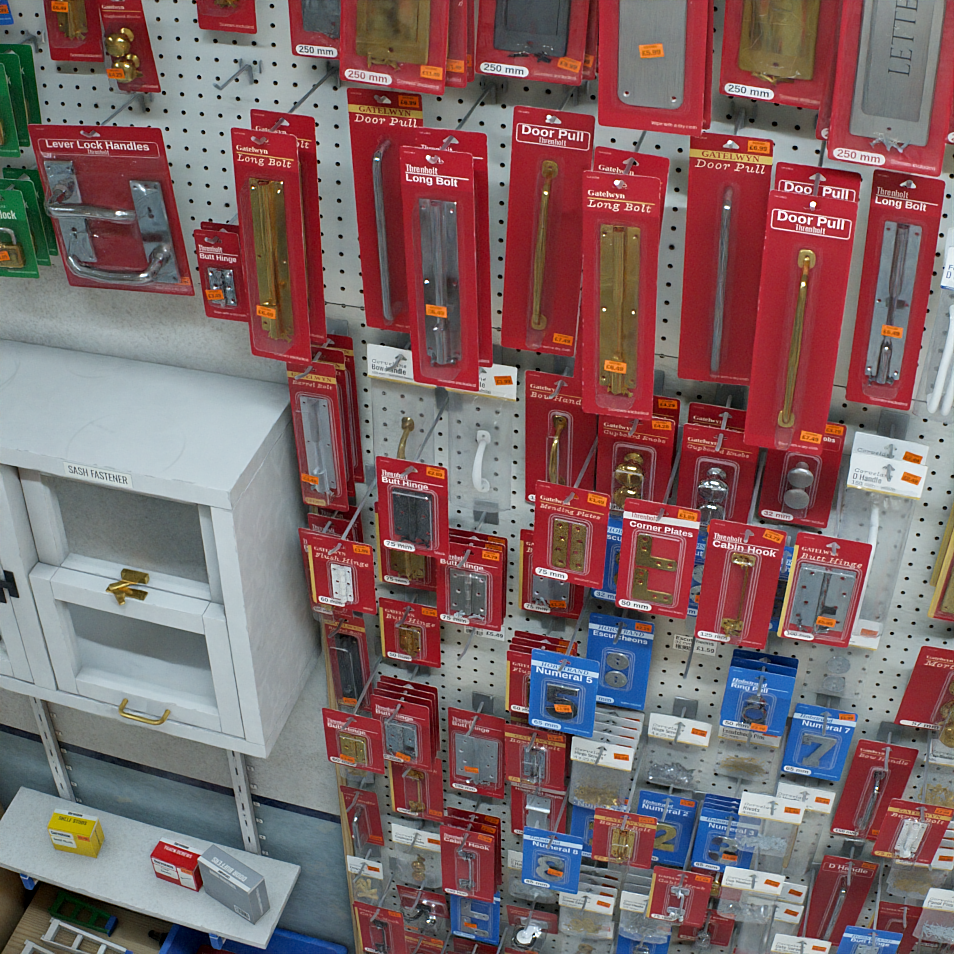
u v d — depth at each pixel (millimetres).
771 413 1513
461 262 1486
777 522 1841
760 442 1543
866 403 1597
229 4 1524
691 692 2066
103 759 2610
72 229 1710
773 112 1507
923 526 1783
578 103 1563
